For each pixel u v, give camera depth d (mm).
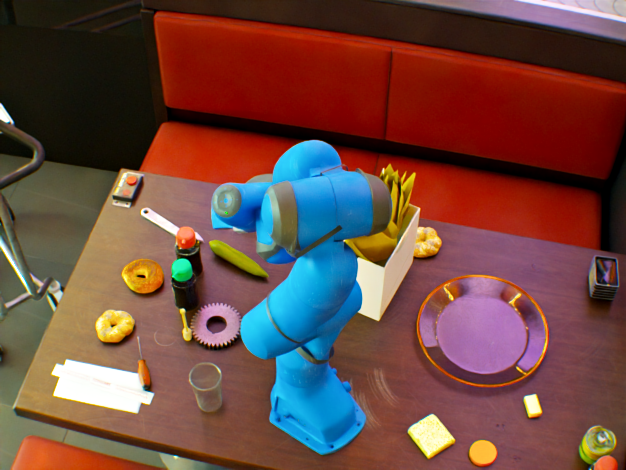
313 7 2552
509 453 1965
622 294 2238
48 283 2938
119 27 2930
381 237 2000
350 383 2083
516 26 2440
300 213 1476
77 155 3489
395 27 2543
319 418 1939
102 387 2065
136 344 2145
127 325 2151
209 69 2776
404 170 2888
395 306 2218
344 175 1530
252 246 2333
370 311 2179
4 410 2848
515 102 2604
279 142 2969
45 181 3487
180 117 3051
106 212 2405
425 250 2298
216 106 2896
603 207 2940
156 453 2767
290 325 1689
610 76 2486
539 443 1979
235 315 2180
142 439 1988
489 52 2533
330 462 1957
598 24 2415
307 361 1850
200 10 2647
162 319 2191
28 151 3536
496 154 2787
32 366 2101
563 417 2019
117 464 2253
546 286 2255
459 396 2059
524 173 2895
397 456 1965
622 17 2469
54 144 3468
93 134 3374
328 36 2600
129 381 2080
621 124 2574
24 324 3064
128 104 3210
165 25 2682
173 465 2734
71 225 3346
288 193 1480
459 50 2557
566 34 2420
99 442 2786
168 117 3028
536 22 2412
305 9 2564
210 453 1968
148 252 2320
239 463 1960
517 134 2697
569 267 2292
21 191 3455
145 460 2751
